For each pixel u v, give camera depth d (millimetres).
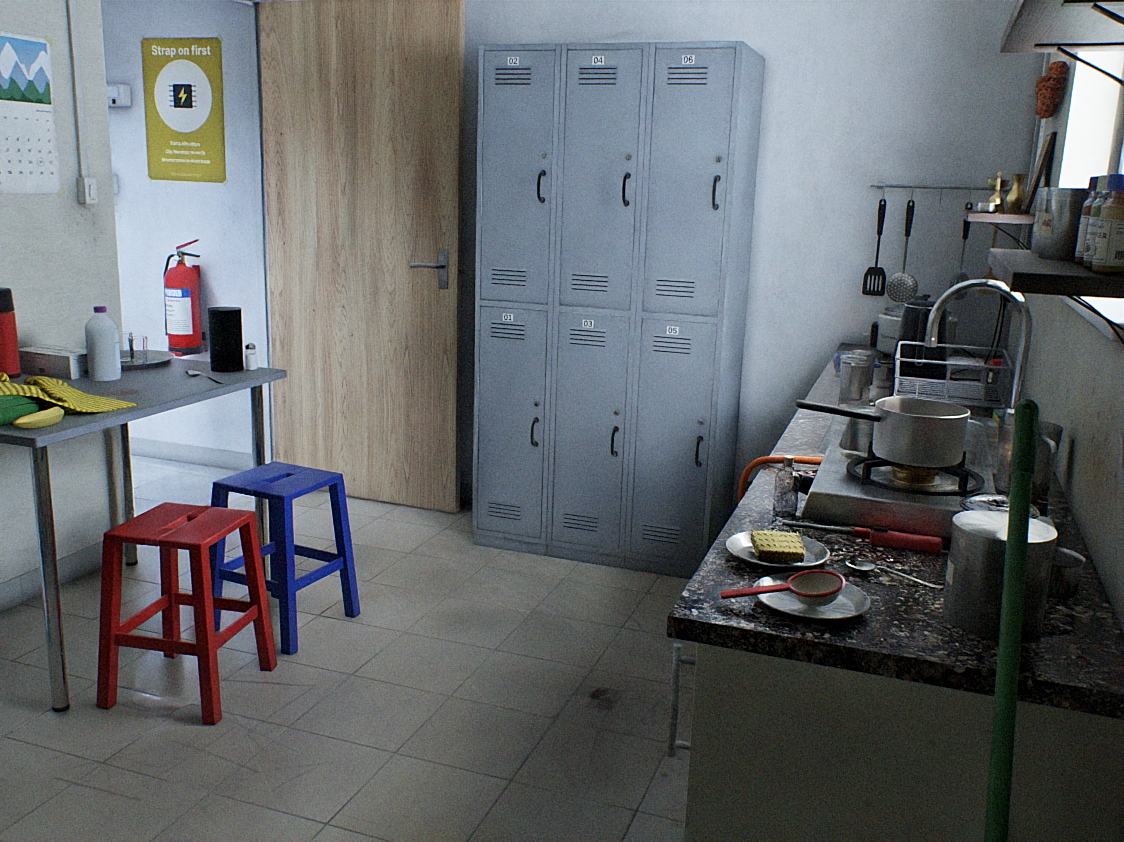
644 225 3389
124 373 3132
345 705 2676
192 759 2408
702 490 3511
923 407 1781
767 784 1308
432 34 3819
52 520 2499
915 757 1234
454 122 3858
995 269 1342
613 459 3600
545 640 3091
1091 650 1245
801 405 1661
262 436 3274
